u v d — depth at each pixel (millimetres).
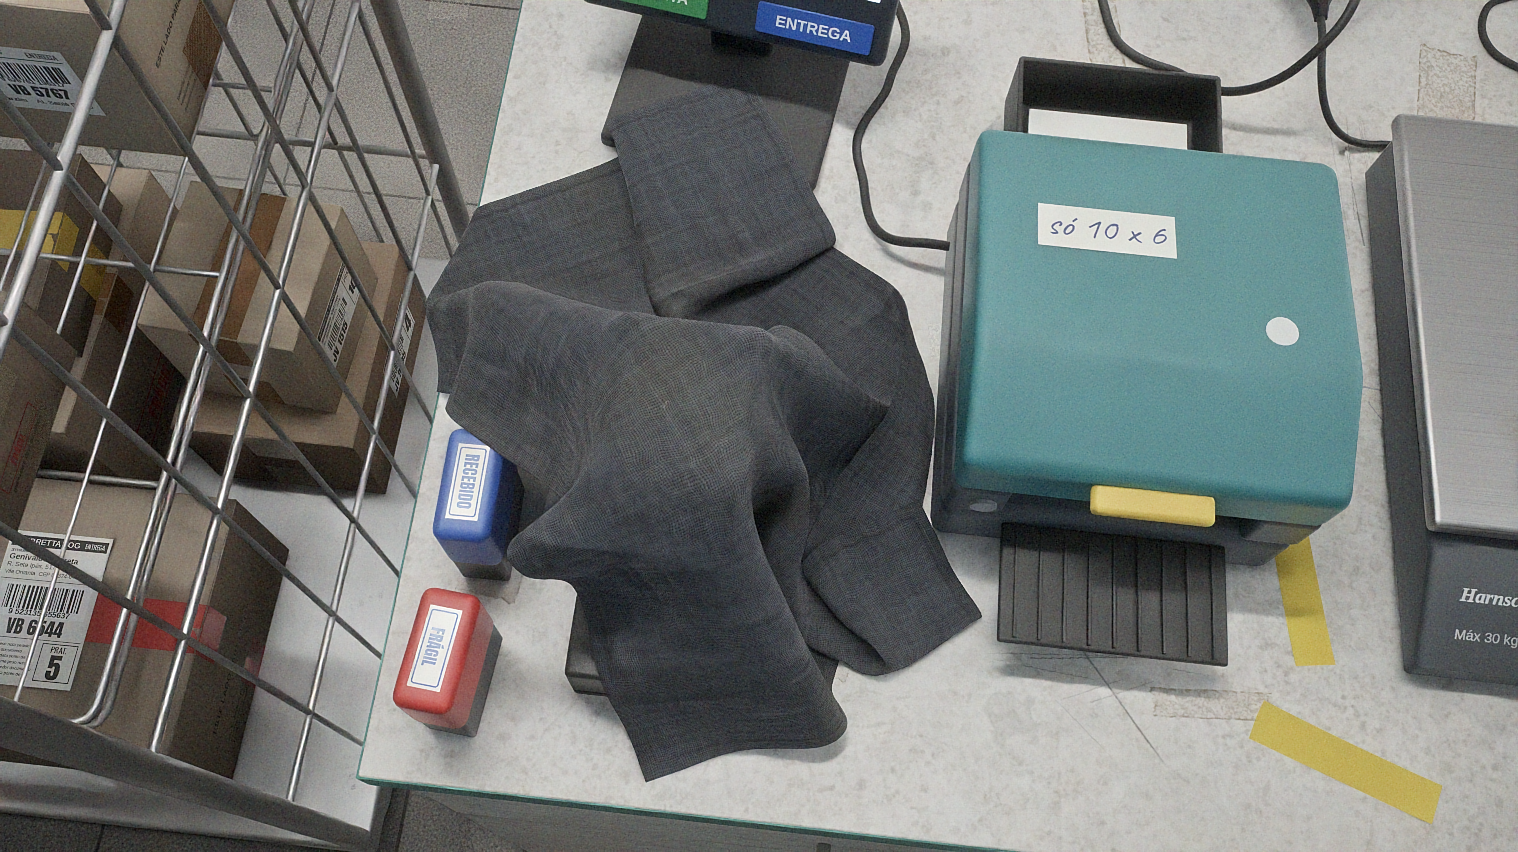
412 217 1846
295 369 1294
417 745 699
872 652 719
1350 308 656
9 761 1394
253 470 1491
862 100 858
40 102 925
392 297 1463
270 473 1495
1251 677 723
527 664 716
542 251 808
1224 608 695
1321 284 662
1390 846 692
